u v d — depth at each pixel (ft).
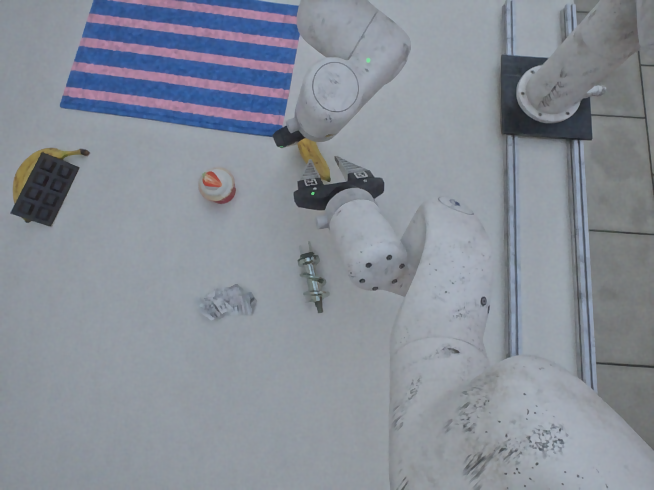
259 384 1.989
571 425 0.509
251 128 2.264
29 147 2.254
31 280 2.097
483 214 2.173
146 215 2.171
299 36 2.401
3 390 1.982
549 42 2.398
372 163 2.235
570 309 2.067
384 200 2.190
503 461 0.520
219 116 2.280
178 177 2.217
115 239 2.143
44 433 1.941
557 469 0.477
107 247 2.134
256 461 1.915
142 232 2.151
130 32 2.395
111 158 2.240
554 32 2.412
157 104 2.295
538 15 2.437
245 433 1.941
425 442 0.660
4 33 2.409
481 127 2.281
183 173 2.222
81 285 2.091
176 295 2.081
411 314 0.997
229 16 2.419
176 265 2.114
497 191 2.201
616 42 1.621
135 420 1.953
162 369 2.003
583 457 0.479
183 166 2.231
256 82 2.325
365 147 2.255
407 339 0.935
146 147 2.254
